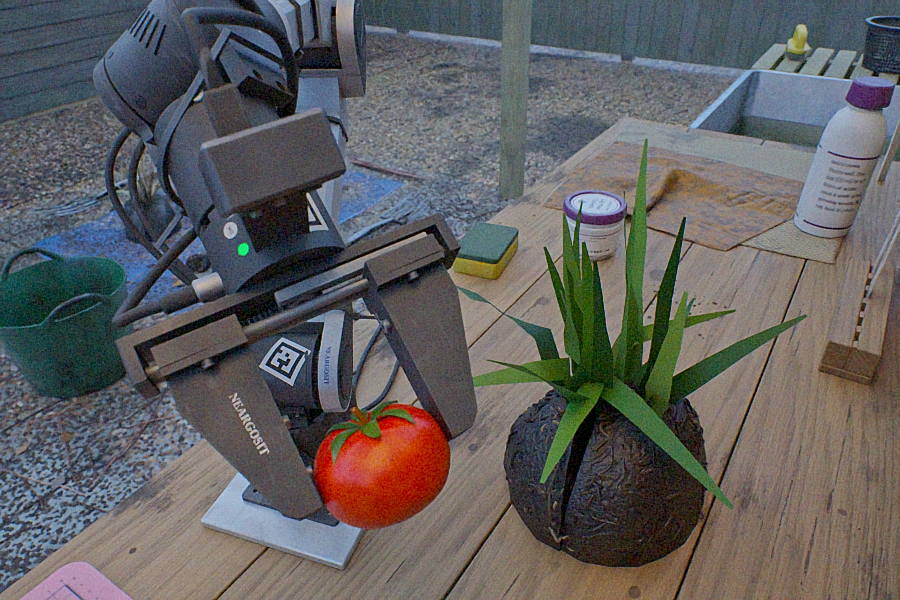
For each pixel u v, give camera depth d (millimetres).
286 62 297
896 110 1763
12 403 1939
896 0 4111
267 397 261
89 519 1579
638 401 468
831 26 4365
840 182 870
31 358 1831
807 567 493
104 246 2752
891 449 590
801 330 743
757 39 4640
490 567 499
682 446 431
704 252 897
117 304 1915
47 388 1919
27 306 2038
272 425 257
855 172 858
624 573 492
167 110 289
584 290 466
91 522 1572
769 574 489
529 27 2698
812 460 581
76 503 1621
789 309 779
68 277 2094
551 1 5322
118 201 462
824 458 583
